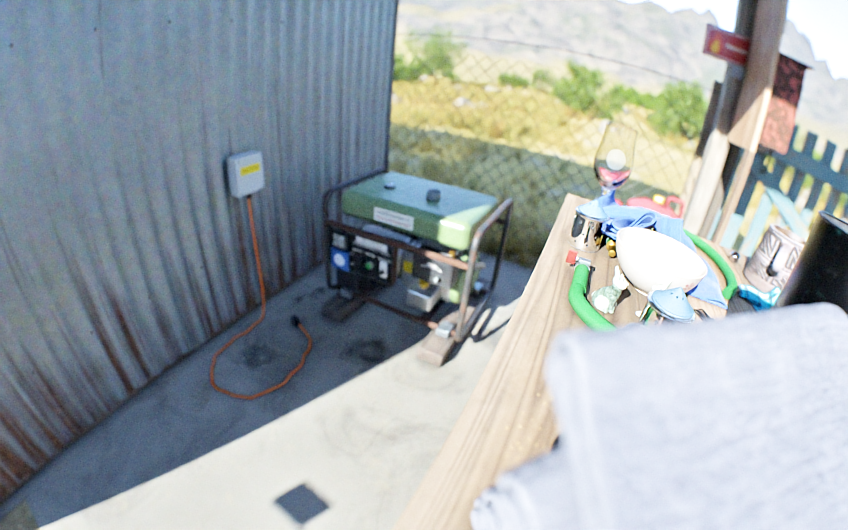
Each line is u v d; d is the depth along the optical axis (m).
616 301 0.380
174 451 0.886
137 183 0.845
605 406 0.098
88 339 0.809
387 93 1.872
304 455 0.970
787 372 0.104
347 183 1.407
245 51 1.011
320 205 1.686
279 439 1.002
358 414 1.124
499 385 0.286
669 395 0.101
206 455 0.903
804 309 0.122
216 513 0.761
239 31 0.963
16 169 0.510
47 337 0.677
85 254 0.747
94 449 0.799
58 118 0.572
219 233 1.215
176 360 1.155
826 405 0.092
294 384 1.195
